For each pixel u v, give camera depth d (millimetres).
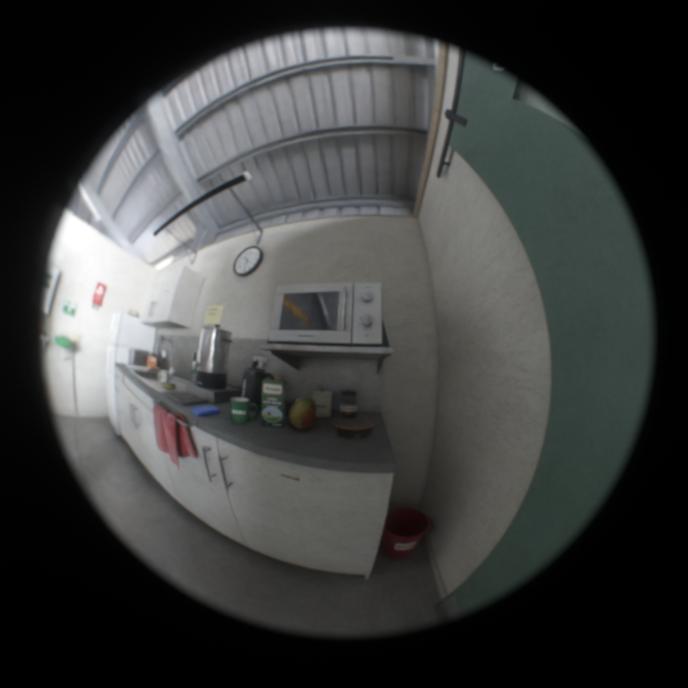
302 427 586
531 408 253
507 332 392
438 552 298
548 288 193
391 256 1150
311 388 1015
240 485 401
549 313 197
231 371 1095
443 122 339
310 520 356
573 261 110
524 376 303
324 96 528
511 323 372
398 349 1018
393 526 592
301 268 1205
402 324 1045
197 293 1276
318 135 950
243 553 280
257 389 811
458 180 490
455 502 429
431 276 1077
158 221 1405
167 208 1238
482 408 481
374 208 1610
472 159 293
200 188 1194
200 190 1226
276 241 1301
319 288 704
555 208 107
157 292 1069
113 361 655
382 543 481
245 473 412
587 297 93
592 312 84
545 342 237
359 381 995
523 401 289
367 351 616
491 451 362
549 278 185
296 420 580
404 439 901
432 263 1035
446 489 546
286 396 1020
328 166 1324
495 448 349
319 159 1240
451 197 605
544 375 230
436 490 636
